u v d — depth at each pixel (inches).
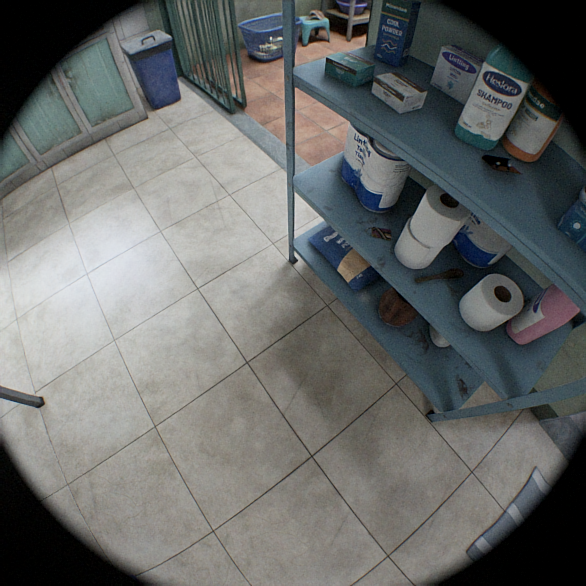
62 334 44.42
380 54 23.76
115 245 52.65
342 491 34.48
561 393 17.22
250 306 46.54
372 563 30.36
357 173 31.04
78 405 39.25
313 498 34.17
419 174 34.08
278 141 65.83
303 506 33.75
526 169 17.37
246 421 38.59
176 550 31.07
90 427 37.87
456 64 19.36
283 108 72.86
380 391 40.22
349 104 20.45
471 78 19.05
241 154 64.03
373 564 30.30
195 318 45.66
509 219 15.24
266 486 34.86
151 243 52.69
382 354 42.69
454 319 25.88
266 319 45.47
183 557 30.71
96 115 62.92
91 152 66.66
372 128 19.68
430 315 26.15
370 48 25.70
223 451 36.82
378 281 42.16
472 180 16.67
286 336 44.14
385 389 40.33
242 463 36.15
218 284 48.49
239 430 38.06
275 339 43.93
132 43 60.82
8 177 57.88
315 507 33.67
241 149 64.88
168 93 72.50
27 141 55.66
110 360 42.49
